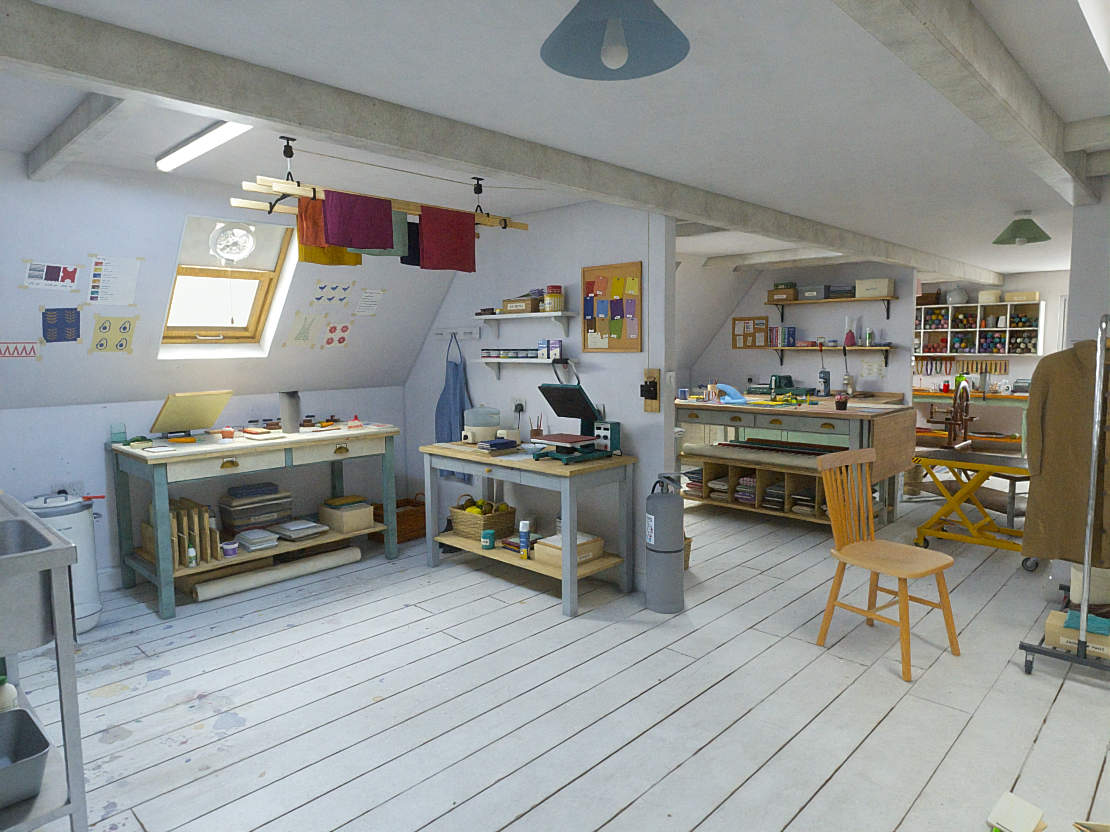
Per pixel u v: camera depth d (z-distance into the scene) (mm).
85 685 2959
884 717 2653
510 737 2537
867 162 3255
